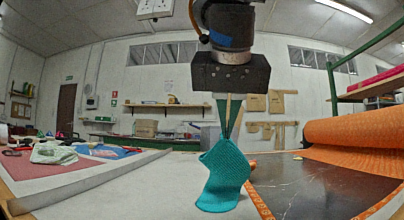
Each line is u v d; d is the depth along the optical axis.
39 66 3.087
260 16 2.514
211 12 0.171
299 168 0.516
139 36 3.122
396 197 0.103
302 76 2.841
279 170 0.526
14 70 2.071
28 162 0.284
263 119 2.770
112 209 0.221
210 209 0.262
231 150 0.304
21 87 2.429
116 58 3.080
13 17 1.118
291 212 0.219
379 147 0.371
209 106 2.693
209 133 1.469
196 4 0.218
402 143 0.232
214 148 0.295
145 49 3.127
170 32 3.076
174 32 3.086
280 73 2.869
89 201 0.224
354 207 0.161
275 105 2.762
